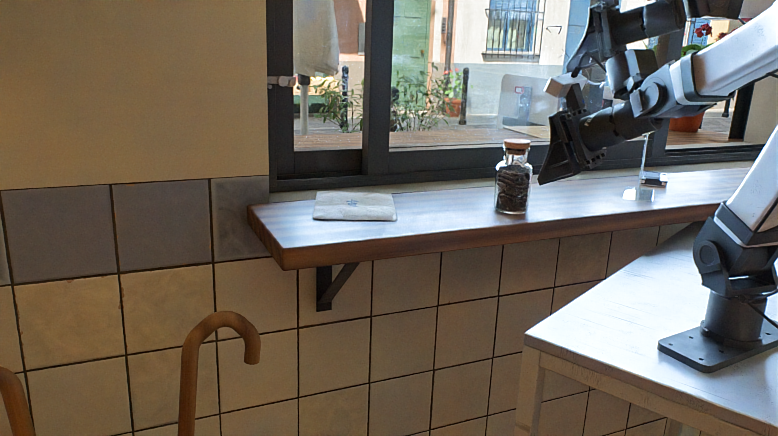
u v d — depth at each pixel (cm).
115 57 92.8
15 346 98.2
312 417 124.7
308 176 121.8
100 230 98.6
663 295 92.7
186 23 95.5
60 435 105.0
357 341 124.1
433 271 127.0
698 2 100.8
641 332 80.6
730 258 73.7
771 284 75.9
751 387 68.6
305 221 98.8
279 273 113.2
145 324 105.7
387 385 130.1
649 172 137.8
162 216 102.0
